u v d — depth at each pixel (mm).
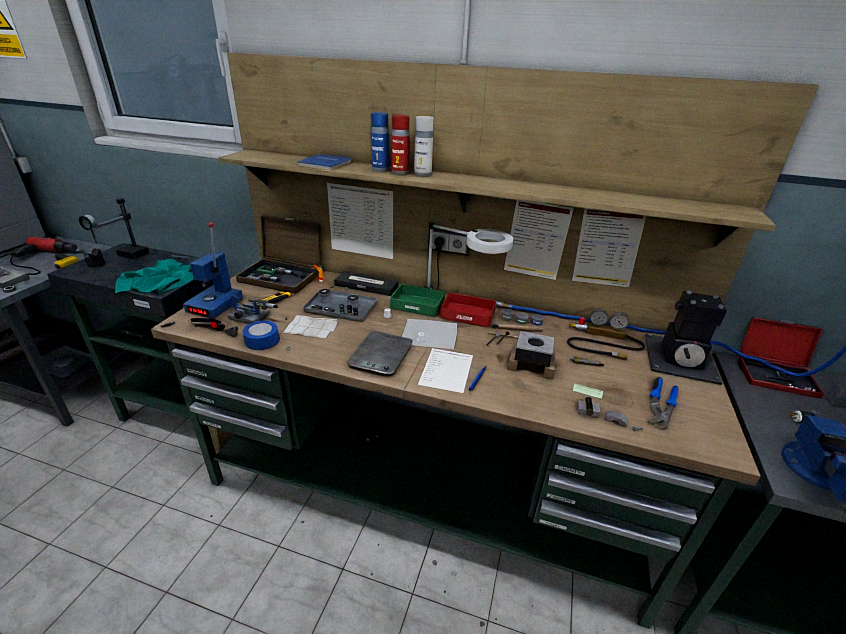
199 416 1881
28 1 1956
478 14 1477
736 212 1419
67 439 2355
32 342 2177
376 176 1633
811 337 1632
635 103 1435
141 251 2194
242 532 1950
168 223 2340
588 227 1668
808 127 1362
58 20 1979
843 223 1453
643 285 1711
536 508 1538
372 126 1627
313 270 2084
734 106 1362
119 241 2518
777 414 1465
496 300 1935
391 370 1477
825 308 1591
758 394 1548
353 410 2362
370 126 1731
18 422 2443
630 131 1477
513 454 2147
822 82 1302
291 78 1734
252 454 2089
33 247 2383
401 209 1862
